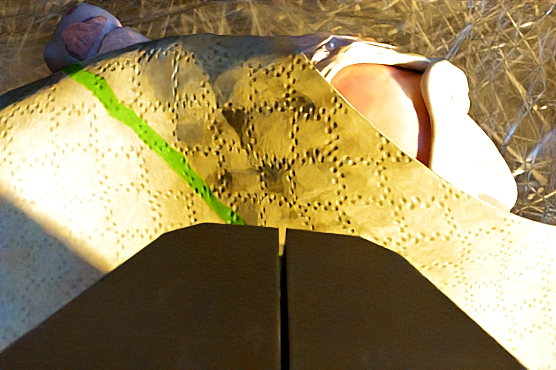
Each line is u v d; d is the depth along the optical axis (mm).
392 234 219
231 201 235
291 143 219
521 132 269
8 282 233
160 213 245
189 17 282
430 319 111
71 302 107
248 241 127
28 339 98
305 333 105
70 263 242
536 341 246
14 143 236
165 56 234
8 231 233
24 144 236
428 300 116
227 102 225
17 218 235
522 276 235
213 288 113
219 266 119
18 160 235
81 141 239
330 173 216
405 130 220
